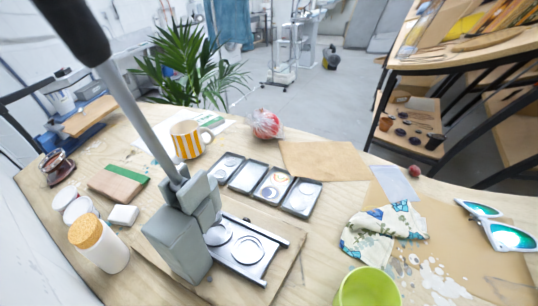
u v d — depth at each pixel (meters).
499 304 0.282
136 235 0.473
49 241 0.457
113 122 0.878
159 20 2.743
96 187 0.565
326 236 0.407
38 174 0.749
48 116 2.262
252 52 4.411
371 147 1.796
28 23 1.832
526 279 0.299
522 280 0.299
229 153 0.585
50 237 0.510
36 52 1.921
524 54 0.847
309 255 0.390
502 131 1.292
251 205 0.478
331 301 0.333
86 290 0.378
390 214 0.399
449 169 1.512
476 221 0.357
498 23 0.936
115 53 2.567
